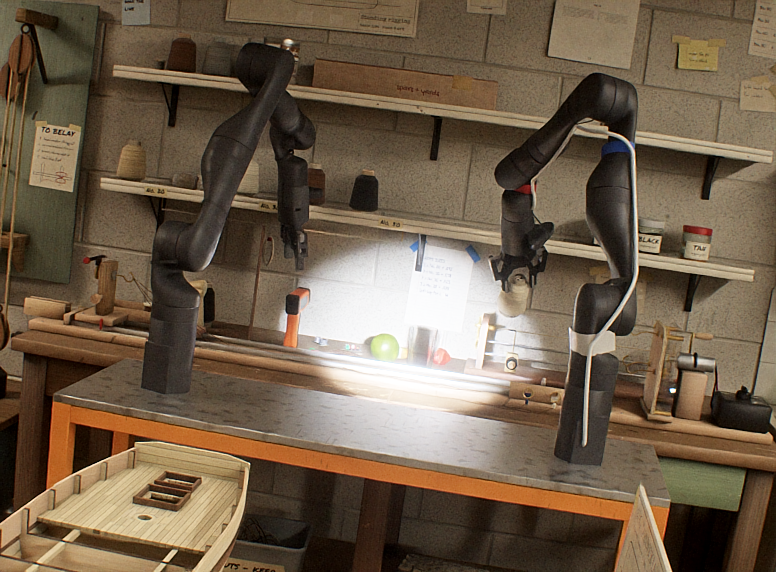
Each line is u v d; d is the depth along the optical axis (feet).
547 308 9.409
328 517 9.889
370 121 9.437
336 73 8.947
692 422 7.881
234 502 3.485
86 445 10.138
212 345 8.316
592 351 6.549
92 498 3.336
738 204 9.087
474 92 8.832
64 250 9.832
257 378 7.877
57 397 6.686
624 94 6.903
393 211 9.509
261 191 9.640
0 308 10.105
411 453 6.456
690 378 7.914
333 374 8.124
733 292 9.173
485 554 9.728
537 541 9.649
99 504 3.295
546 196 9.305
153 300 7.054
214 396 7.151
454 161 9.379
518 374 8.893
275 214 9.642
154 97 9.675
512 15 9.173
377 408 7.402
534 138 7.496
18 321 10.093
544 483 6.243
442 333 9.559
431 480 6.357
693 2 8.949
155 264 7.009
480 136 9.324
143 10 9.595
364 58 9.383
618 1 9.023
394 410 7.407
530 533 9.651
